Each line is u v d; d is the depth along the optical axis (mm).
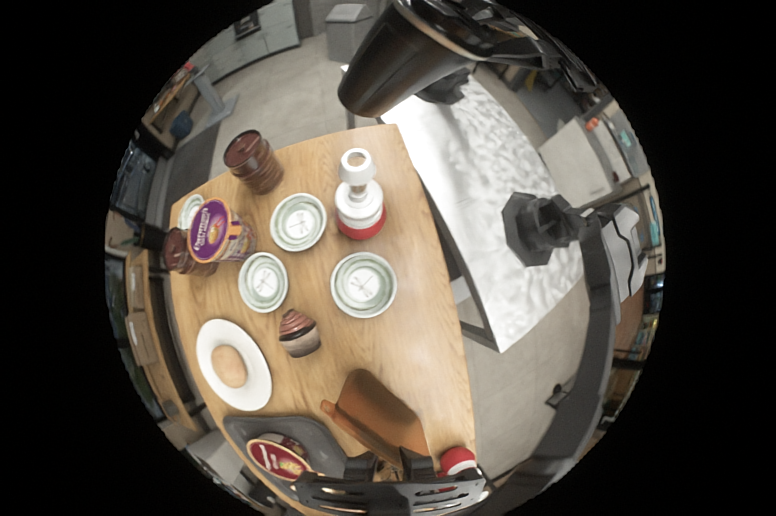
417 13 53
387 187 354
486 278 445
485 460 1132
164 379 624
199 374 278
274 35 1125
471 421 311
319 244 334
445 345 329
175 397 617
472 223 458
